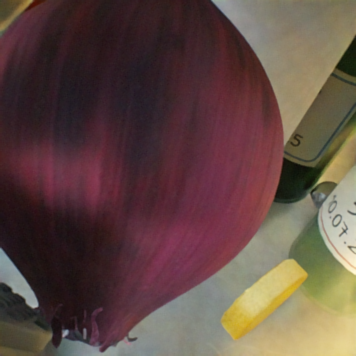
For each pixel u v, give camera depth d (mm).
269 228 331
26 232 90
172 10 89
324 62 196
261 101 93
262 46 175
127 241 86
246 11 165
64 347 237
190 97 82
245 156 88
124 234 85
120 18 84
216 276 292
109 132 79
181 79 81
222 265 101
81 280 91
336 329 292
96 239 86
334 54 197
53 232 87
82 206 83
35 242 90
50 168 82
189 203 85
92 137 79
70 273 90
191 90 82
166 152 81
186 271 94
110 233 85
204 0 104
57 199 83
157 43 82
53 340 94
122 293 92
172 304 270
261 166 93
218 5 165
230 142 86
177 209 85
